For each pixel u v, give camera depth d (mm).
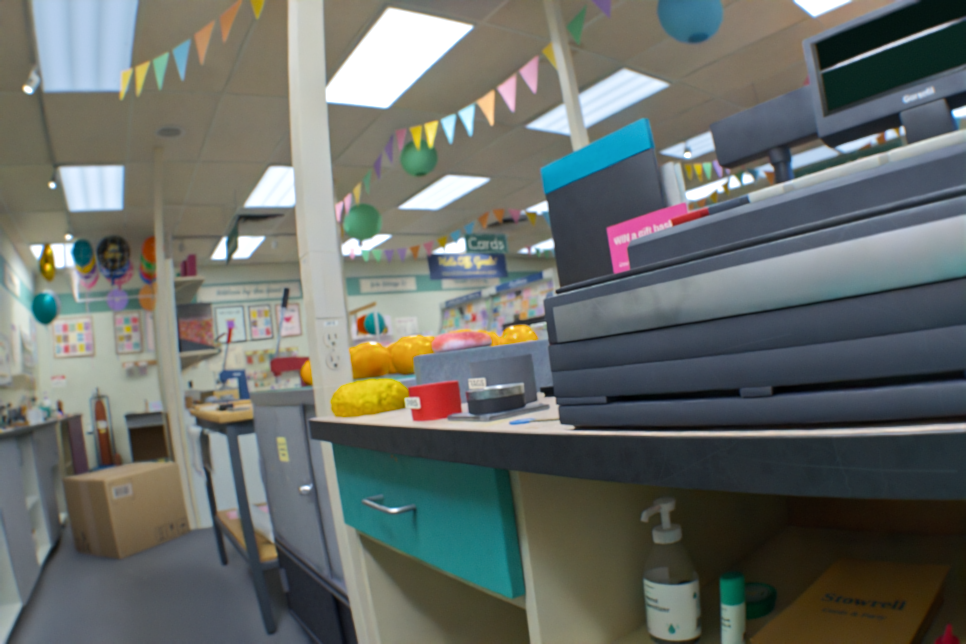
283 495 1791
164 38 2605
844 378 252
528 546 545
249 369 8345
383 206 6679
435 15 2924
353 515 874
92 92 2856
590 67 3828
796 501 826
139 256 6891
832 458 253
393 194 6279
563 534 571
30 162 3509
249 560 1996
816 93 513
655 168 990
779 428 293
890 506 695
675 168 1039
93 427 6763
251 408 2234
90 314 7055
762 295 287
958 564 530
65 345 6788
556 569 561
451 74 3714
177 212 5517
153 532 3292
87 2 2080
